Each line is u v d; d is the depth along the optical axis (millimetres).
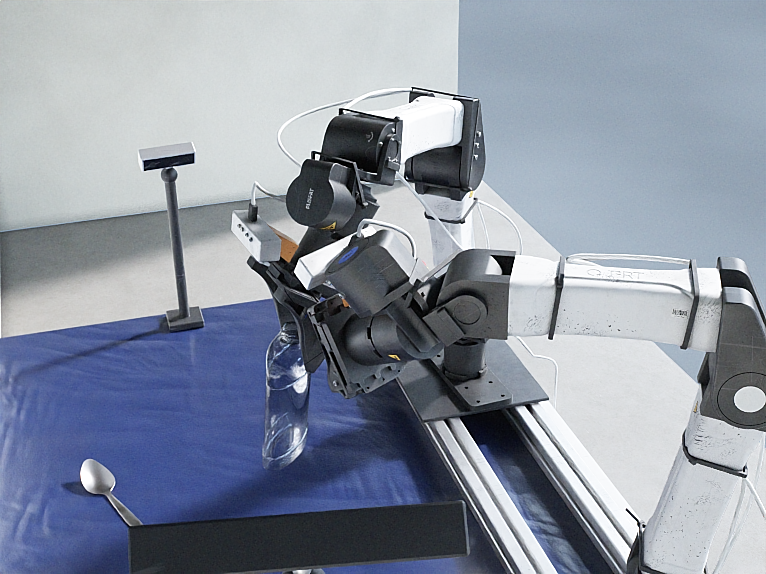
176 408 1721
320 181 1160
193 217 4352
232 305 2018
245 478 1560
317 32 4290
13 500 1525
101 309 3690
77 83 4107
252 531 559
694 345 961
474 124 1420
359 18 4315
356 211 1221
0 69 4006
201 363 1839
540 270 989
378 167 1217
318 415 1697
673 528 1060
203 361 1845
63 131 4168
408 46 4424
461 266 1003
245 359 1848
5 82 4030
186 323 1937
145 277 3895
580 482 1474
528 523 1464
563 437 1565
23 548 1437
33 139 4148
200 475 1568
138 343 1901
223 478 1561
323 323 1098
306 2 4227
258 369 1819
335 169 1166
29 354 1875
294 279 1205
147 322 1967
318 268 1070
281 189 4529
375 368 1116
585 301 971
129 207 4373
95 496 1530
